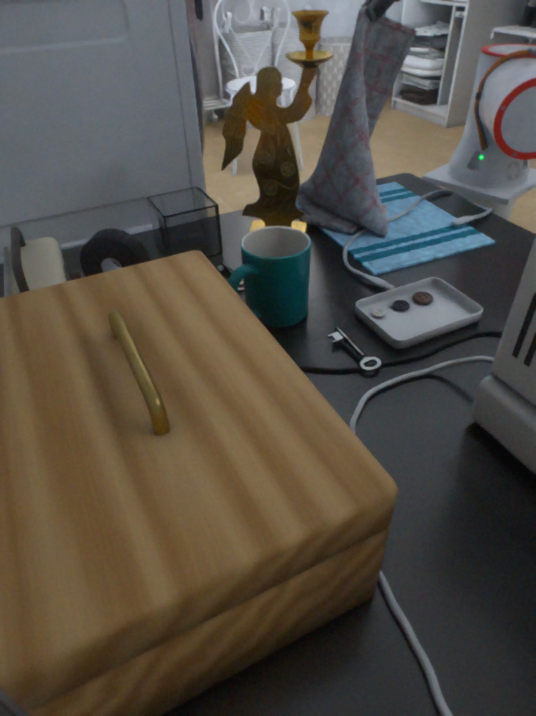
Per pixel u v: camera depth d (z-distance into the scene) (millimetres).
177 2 767
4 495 278
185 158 907
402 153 3214
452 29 3445
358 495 272
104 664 235
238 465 290
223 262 709
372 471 284
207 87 3746
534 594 353
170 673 273
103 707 260
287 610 296
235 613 267
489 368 536
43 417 323
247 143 3445
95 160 841
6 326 401
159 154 882
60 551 251
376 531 290
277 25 3467
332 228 781
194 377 349
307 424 313
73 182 845
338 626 340
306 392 335
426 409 492
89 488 280
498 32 3260
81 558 248
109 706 262
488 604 348
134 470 289
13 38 707
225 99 3663
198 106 935
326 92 3835
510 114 747
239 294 659
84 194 864
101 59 764
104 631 223
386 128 3635
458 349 562
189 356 367
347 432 307
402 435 467
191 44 891
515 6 3290
